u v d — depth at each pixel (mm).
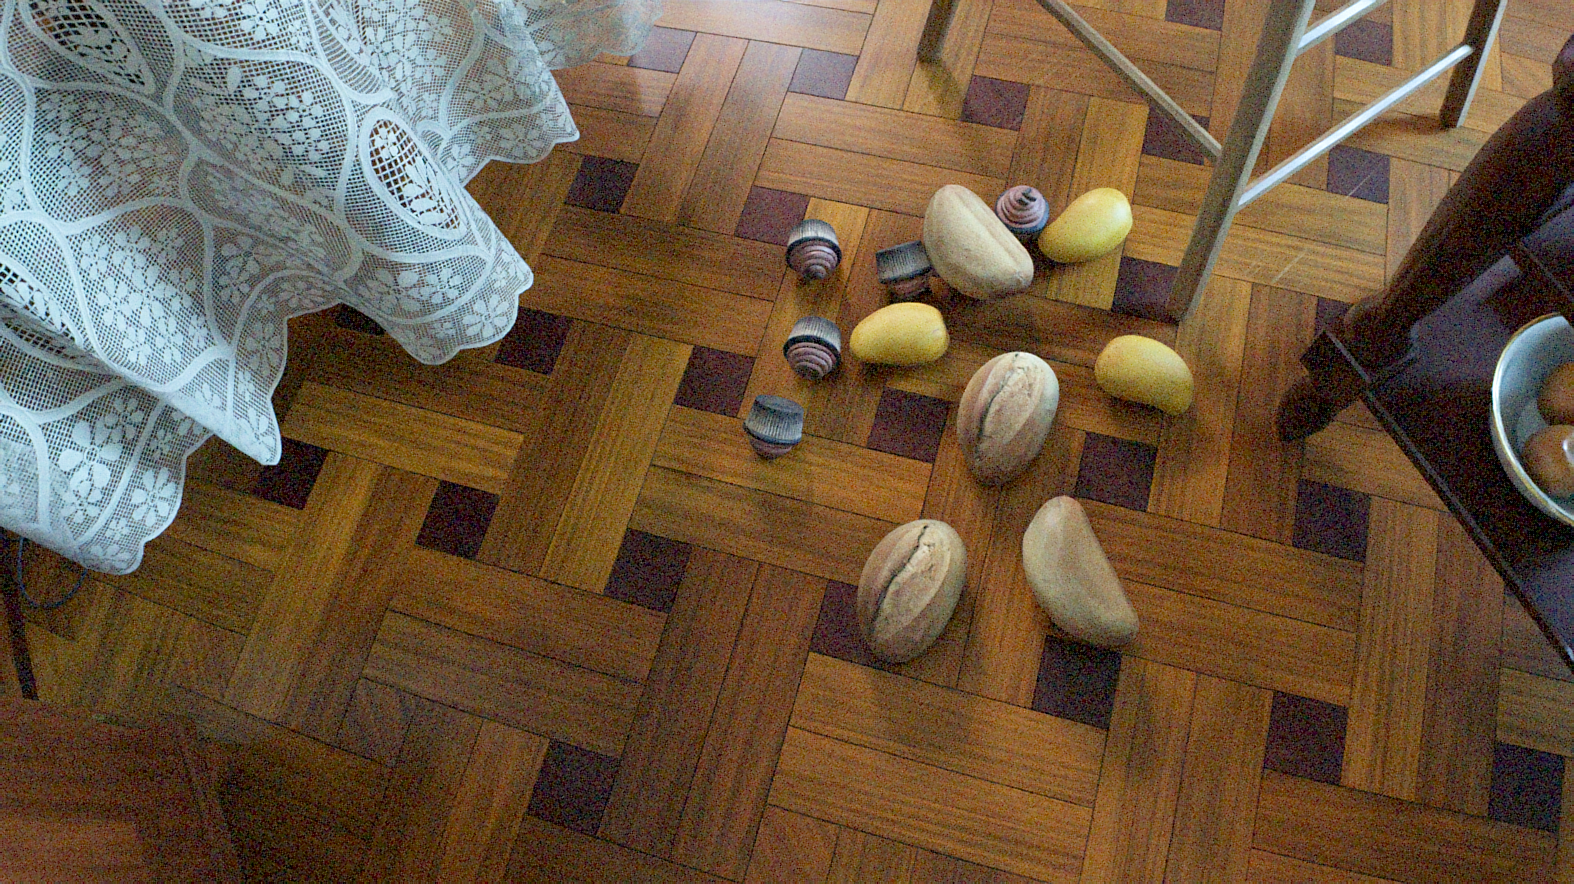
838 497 1004
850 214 1131
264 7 542
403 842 903
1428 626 915
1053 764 894
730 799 901
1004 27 1222
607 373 1075
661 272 1119
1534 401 785
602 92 1225
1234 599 939
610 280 1119
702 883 875
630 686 946
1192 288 1001
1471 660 900
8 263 553
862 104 1190
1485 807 850
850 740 914
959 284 1025
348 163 642
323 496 1042
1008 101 1177
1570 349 778
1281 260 1073
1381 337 764
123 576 1023
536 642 968
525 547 1006
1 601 1022
